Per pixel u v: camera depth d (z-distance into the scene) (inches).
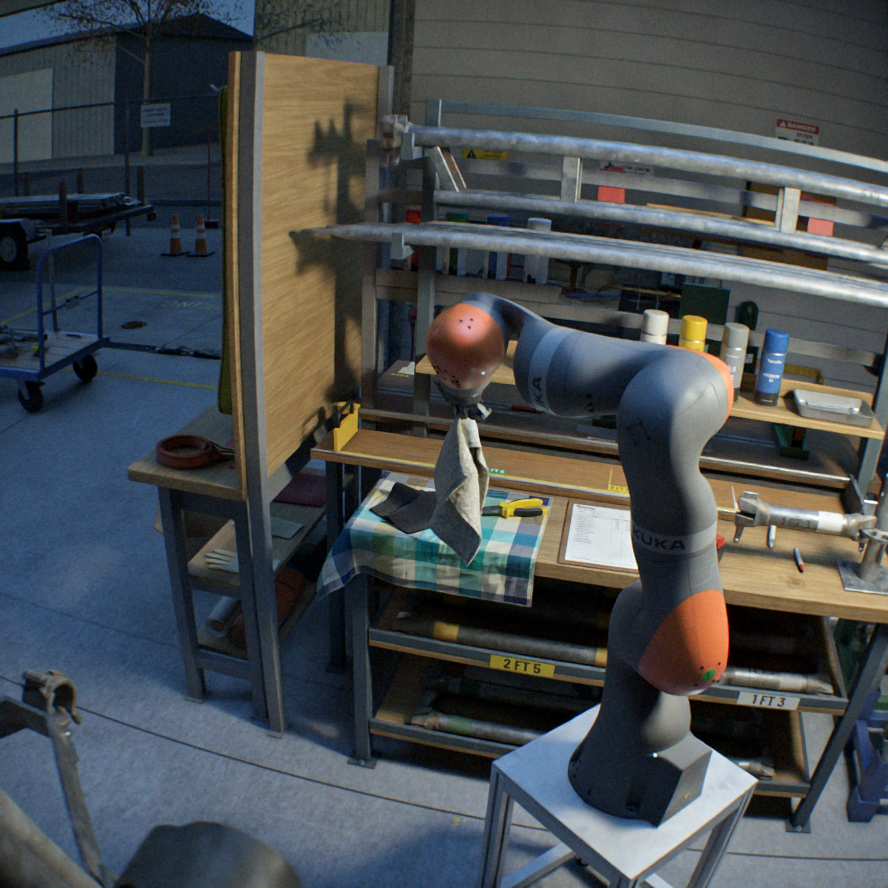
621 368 47.25
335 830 80.36
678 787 52.85
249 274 70.67
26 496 141.56
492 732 85.84
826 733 95.03
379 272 90.51
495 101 163.58
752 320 163.46
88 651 103.50
